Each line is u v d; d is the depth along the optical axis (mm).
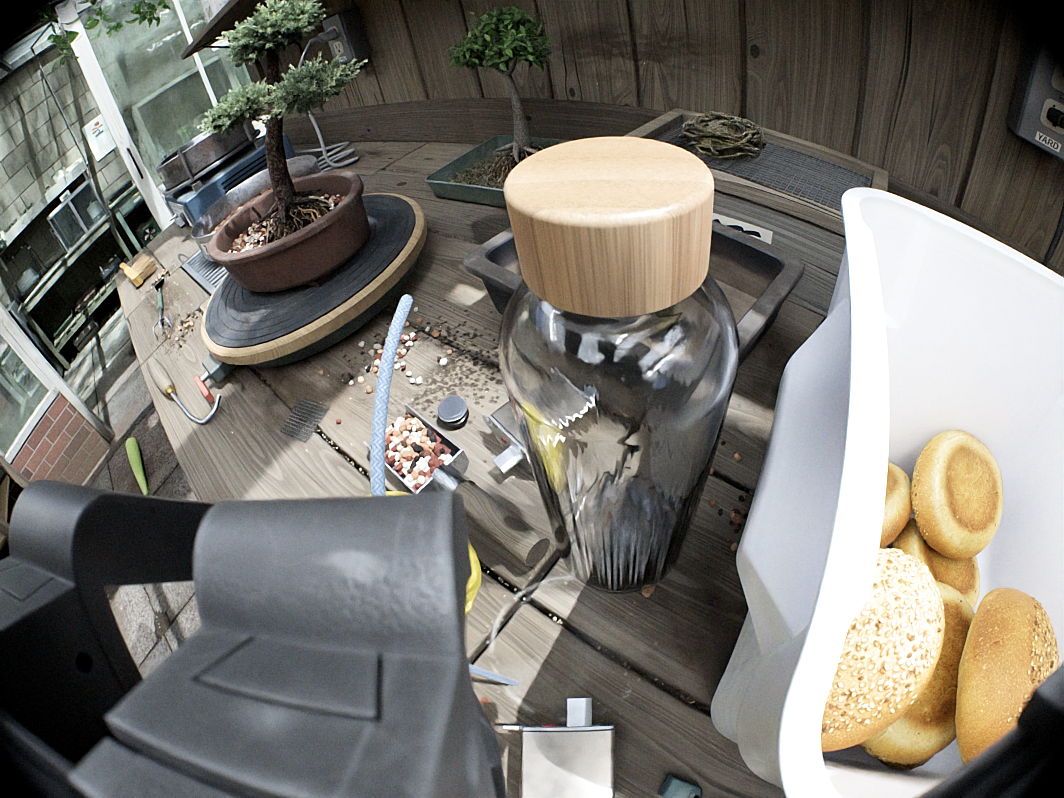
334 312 378
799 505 116
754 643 152
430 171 657
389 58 689
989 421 162
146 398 1910
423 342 401
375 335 420
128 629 1094
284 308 400
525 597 272
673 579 245
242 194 739
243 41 213
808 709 53
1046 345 114
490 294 374
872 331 98
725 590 234
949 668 94
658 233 86
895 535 183
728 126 342
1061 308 99
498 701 217
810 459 123
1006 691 59
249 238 442
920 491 175
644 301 99
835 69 318
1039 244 246
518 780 186
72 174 1986
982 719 61
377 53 692
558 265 97
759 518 126
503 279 329
